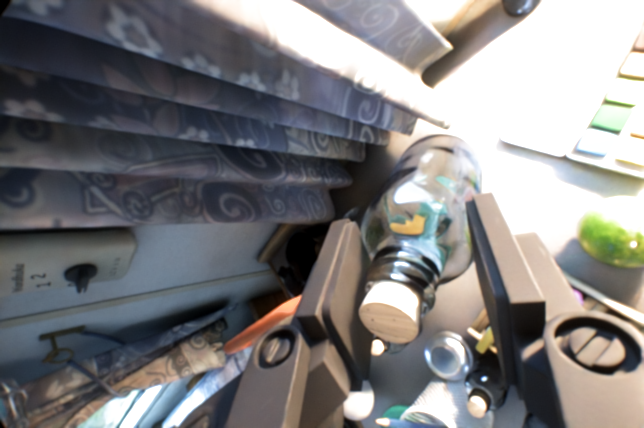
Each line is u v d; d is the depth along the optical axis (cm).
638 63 25.9
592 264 29.3
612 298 27.7
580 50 29.5
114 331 52.9
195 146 25.4
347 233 8.6
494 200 7.2
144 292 48.5
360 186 47.5
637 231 23.1
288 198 37.9
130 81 15.7
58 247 29.2
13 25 12.2
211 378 77.7
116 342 53.4
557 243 31.1
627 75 26.5
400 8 25.2
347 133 31.8
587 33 29.1
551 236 31.4
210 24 16.4
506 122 34.0
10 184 17.6
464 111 37.0
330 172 39.8
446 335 36.4
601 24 28.3
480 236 6.5
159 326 61.1
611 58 28.0
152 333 61.8
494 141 34.8
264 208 33.7
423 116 28.8
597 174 28.9
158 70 16.9
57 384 44.2
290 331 6.3
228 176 26.2
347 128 31.7
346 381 6.9
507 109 33.9
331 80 24.2
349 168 48.9
